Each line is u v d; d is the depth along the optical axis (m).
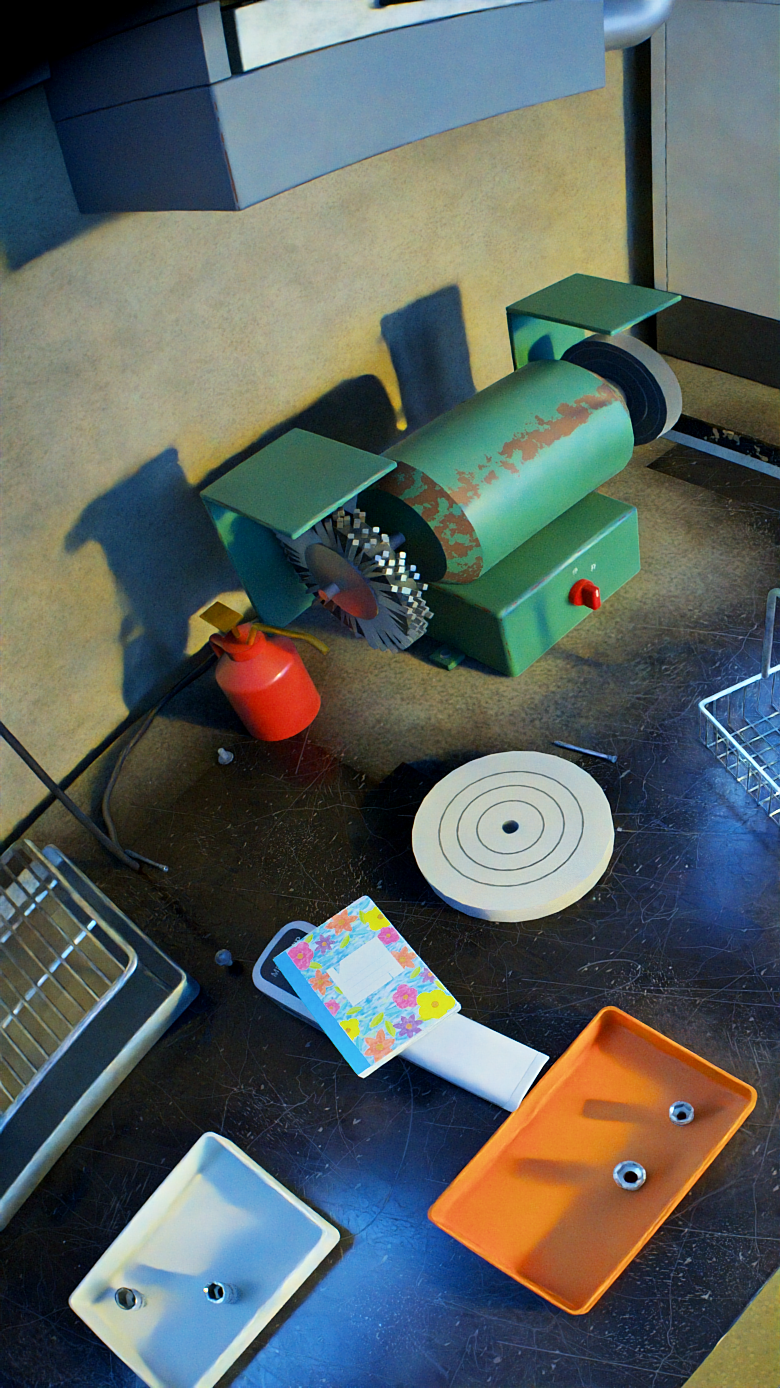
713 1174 0.618
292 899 0.719
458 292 0.850
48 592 0.663
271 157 0.375
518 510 0.698
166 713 0.817
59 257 0.467
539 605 0.796
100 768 0.783
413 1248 0.582
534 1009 0.678
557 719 0.813
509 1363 0.542
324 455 0.611
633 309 0.723
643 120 0.853
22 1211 0.564
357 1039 0.592
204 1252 0.564
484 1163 0.609
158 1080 0.633
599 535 0.812
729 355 1.083
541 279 0.933
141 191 0.403
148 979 0.672
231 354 0.678
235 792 0.771
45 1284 0.534
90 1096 0.599
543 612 0.807
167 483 0.711
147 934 0.697
